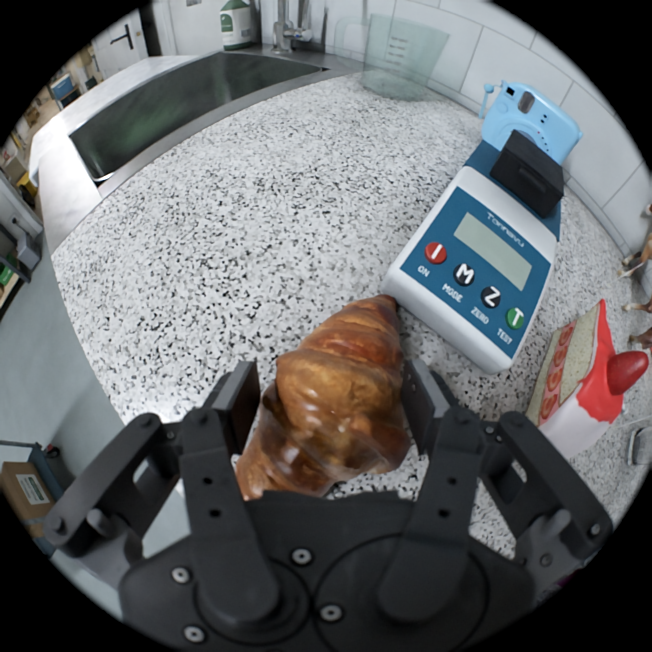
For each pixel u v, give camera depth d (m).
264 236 0.190
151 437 0.066
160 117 0.440
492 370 0.148
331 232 0.194
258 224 0.193
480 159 0.172
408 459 0.143
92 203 0.203
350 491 0.136
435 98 0.310
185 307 0.169
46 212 0.202
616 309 0.196
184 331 0.163
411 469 0.141
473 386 0.160
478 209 0.152
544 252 0.143
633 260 0.223
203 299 0.171
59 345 0.985
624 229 0.215
